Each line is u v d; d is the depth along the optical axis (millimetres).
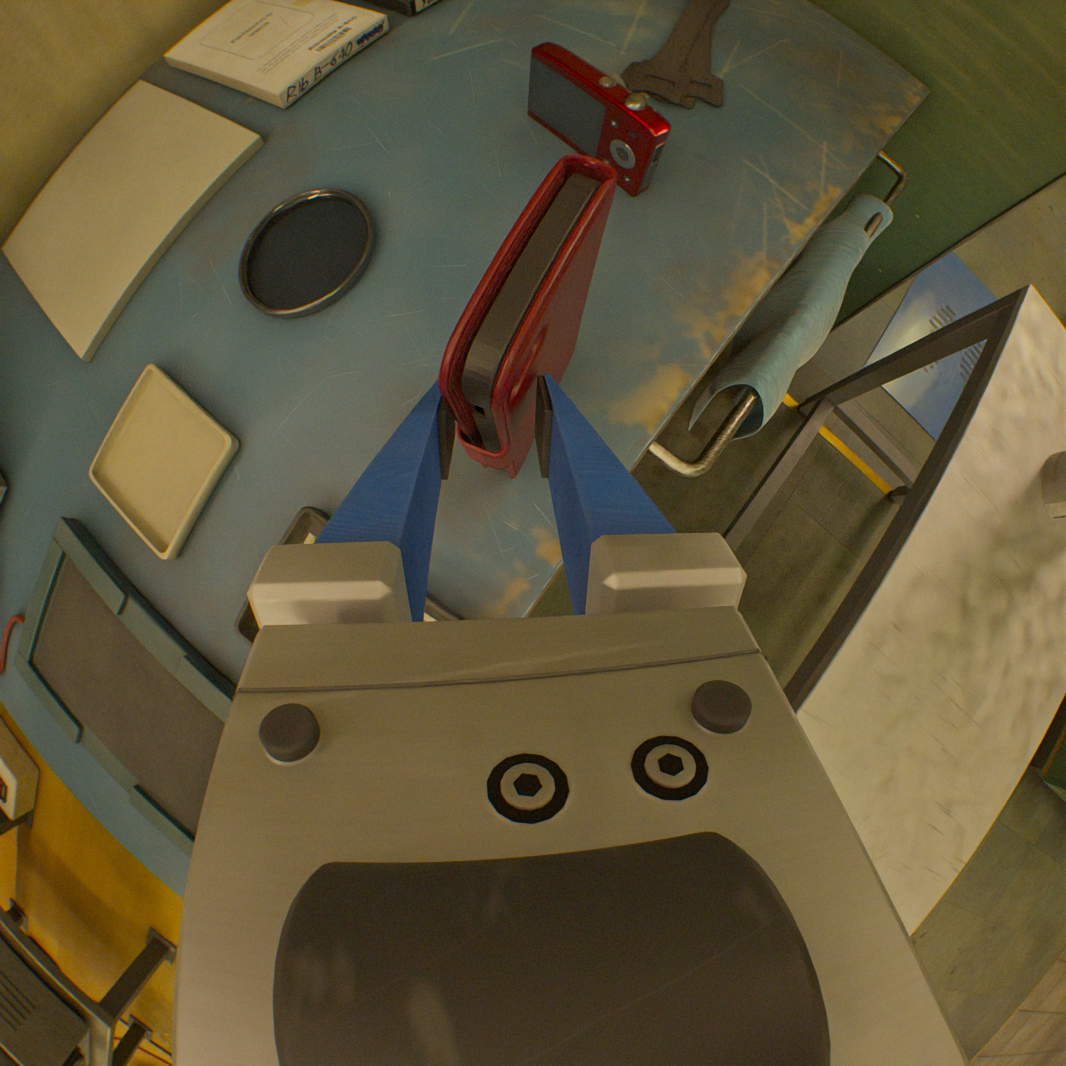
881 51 311
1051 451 506
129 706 195
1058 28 187
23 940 111
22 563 183
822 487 1166
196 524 218
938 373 1240
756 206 280
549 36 252
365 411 238
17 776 181
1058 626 508
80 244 177
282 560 63
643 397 266
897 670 455
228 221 215
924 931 1268
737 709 52
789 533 1149
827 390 1022
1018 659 492
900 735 458
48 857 202
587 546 88
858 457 1186
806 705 436
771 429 1141
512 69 248
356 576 63
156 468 208
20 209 156
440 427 129
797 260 382
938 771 469
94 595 191
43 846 202
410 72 234
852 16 297
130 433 203
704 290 273
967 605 474
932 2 239
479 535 250
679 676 57
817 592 1164
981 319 588
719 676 58
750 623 1130
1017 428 492
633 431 265
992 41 240
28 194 155
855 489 1185
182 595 216
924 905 474
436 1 230
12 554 180
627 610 73
